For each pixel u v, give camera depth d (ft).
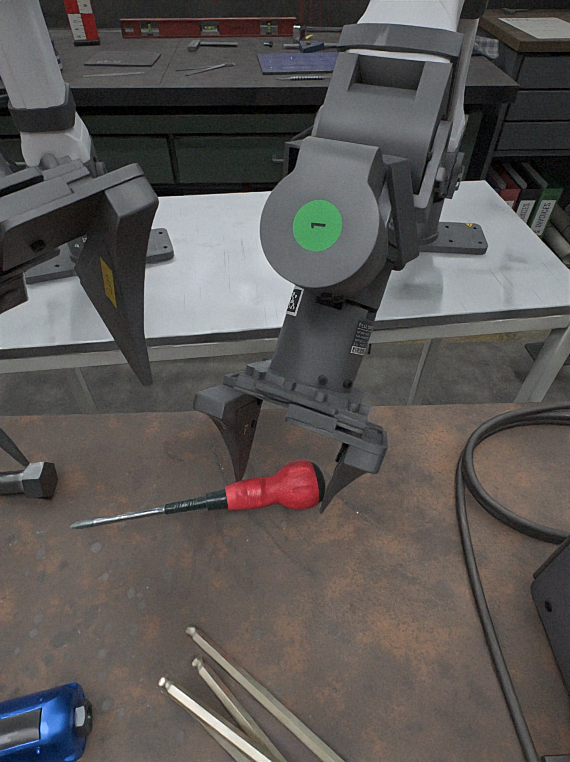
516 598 1.239
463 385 5.590
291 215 0.741
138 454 1.540
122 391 5.495
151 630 1.182
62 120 1.575
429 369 3.703
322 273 0.734
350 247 0.719
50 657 1.138
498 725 1.053
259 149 4.773
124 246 0.697
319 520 1.386
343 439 0.891
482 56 4.983
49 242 0.690
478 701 1.084
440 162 0.923
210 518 1.388
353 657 1.143
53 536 1.348
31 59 1.428
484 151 5.684
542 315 1.957
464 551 1.307
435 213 2.096
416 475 1.492
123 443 1.569
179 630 1.182
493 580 1.270
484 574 1.281
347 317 0.951
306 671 1.123
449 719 1.060
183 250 2.196
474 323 1.947
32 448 1.554
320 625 1.192
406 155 0.898
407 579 1.271
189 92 4.236
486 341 6.119
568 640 1.043
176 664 1.131
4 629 1.181
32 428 1.610
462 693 1.094
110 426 1.617
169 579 1.267
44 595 1.238
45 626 1.187
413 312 1.893
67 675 1.114
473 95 4.344
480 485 1.390
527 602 1.232
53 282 2.018
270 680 1.110
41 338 1.774
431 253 2.190
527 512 1.407
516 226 2.364
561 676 1.119
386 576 1.276
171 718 1.059
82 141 1.667
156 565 1.293
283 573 1.280
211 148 4.748
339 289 0.782
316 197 0.729
